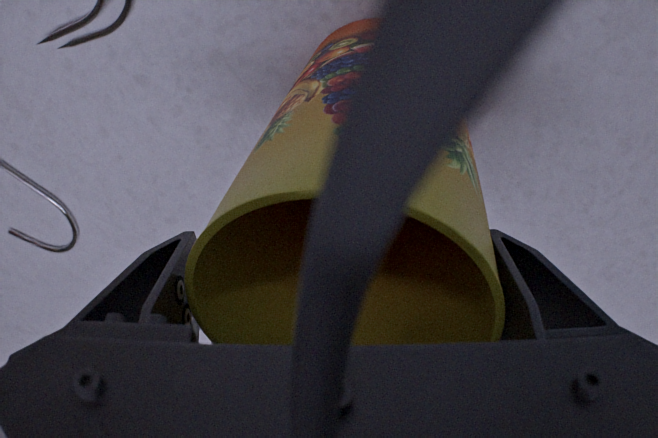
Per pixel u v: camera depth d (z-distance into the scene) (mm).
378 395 75
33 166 288
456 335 152
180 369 78
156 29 222
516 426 70
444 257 179
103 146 271
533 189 247
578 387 72
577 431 69
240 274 164
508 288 125
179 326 88
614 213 247
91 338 82
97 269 340
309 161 118
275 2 208
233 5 211
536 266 133
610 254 264
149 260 137
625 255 263
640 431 68
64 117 262
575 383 73
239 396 75
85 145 272
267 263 178
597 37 193
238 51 225
